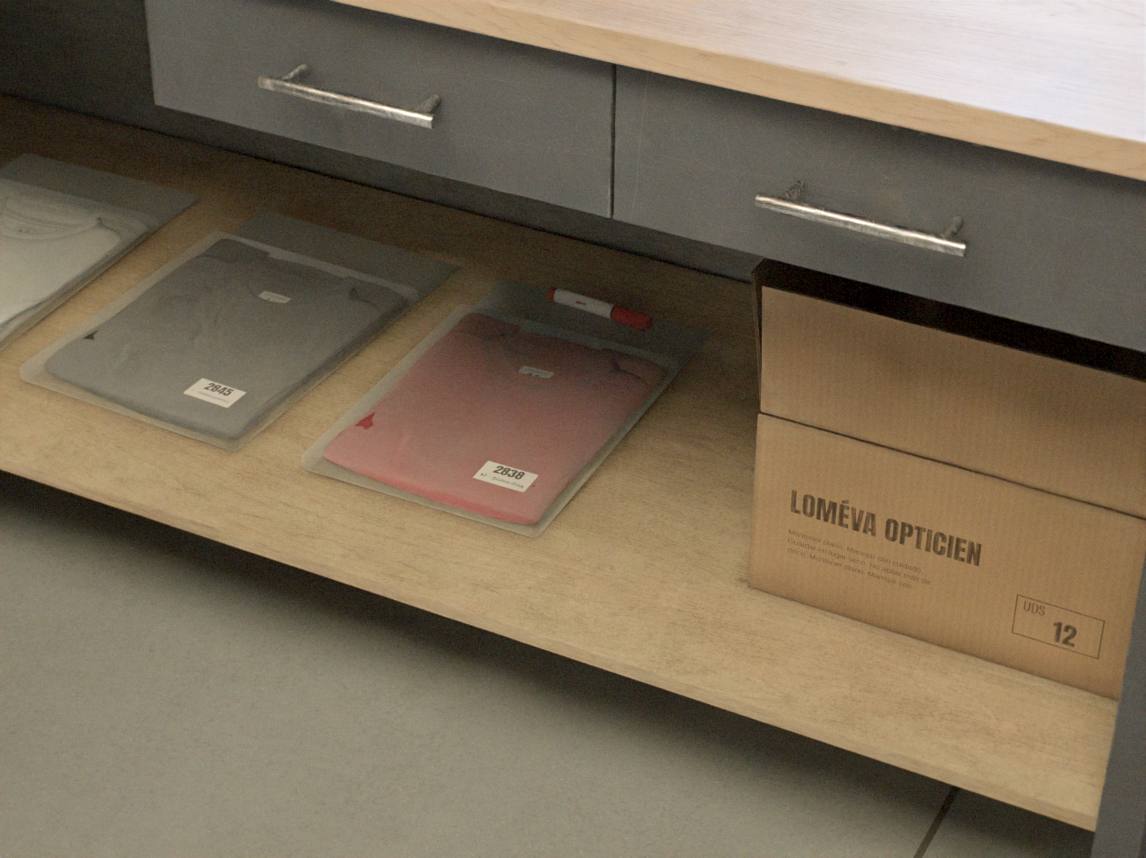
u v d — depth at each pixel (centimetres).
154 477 246.0
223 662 254.5
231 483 245.2
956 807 236.2
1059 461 205.8
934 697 217.0
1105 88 169.3
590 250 287.8
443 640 258.0
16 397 258.8
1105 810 197.5
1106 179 167.2
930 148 172.6
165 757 241.5
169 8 200.1
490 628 227.2
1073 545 210.1
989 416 206.4
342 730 245.3
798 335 211.2
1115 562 208.9
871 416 212.8
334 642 257.6
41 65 319.7
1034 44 175.7
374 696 249.9
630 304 276.9
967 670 220.3
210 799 236.3
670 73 177.2
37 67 320.2
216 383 257.1
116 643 257.1
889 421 212.2
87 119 317.3
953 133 168.6
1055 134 164.8
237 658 255.1
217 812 234.7
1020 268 174.1
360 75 194.1
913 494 215.5
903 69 171.8
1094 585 211.2
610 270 283.7
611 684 251.9
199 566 269.0
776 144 178.6
